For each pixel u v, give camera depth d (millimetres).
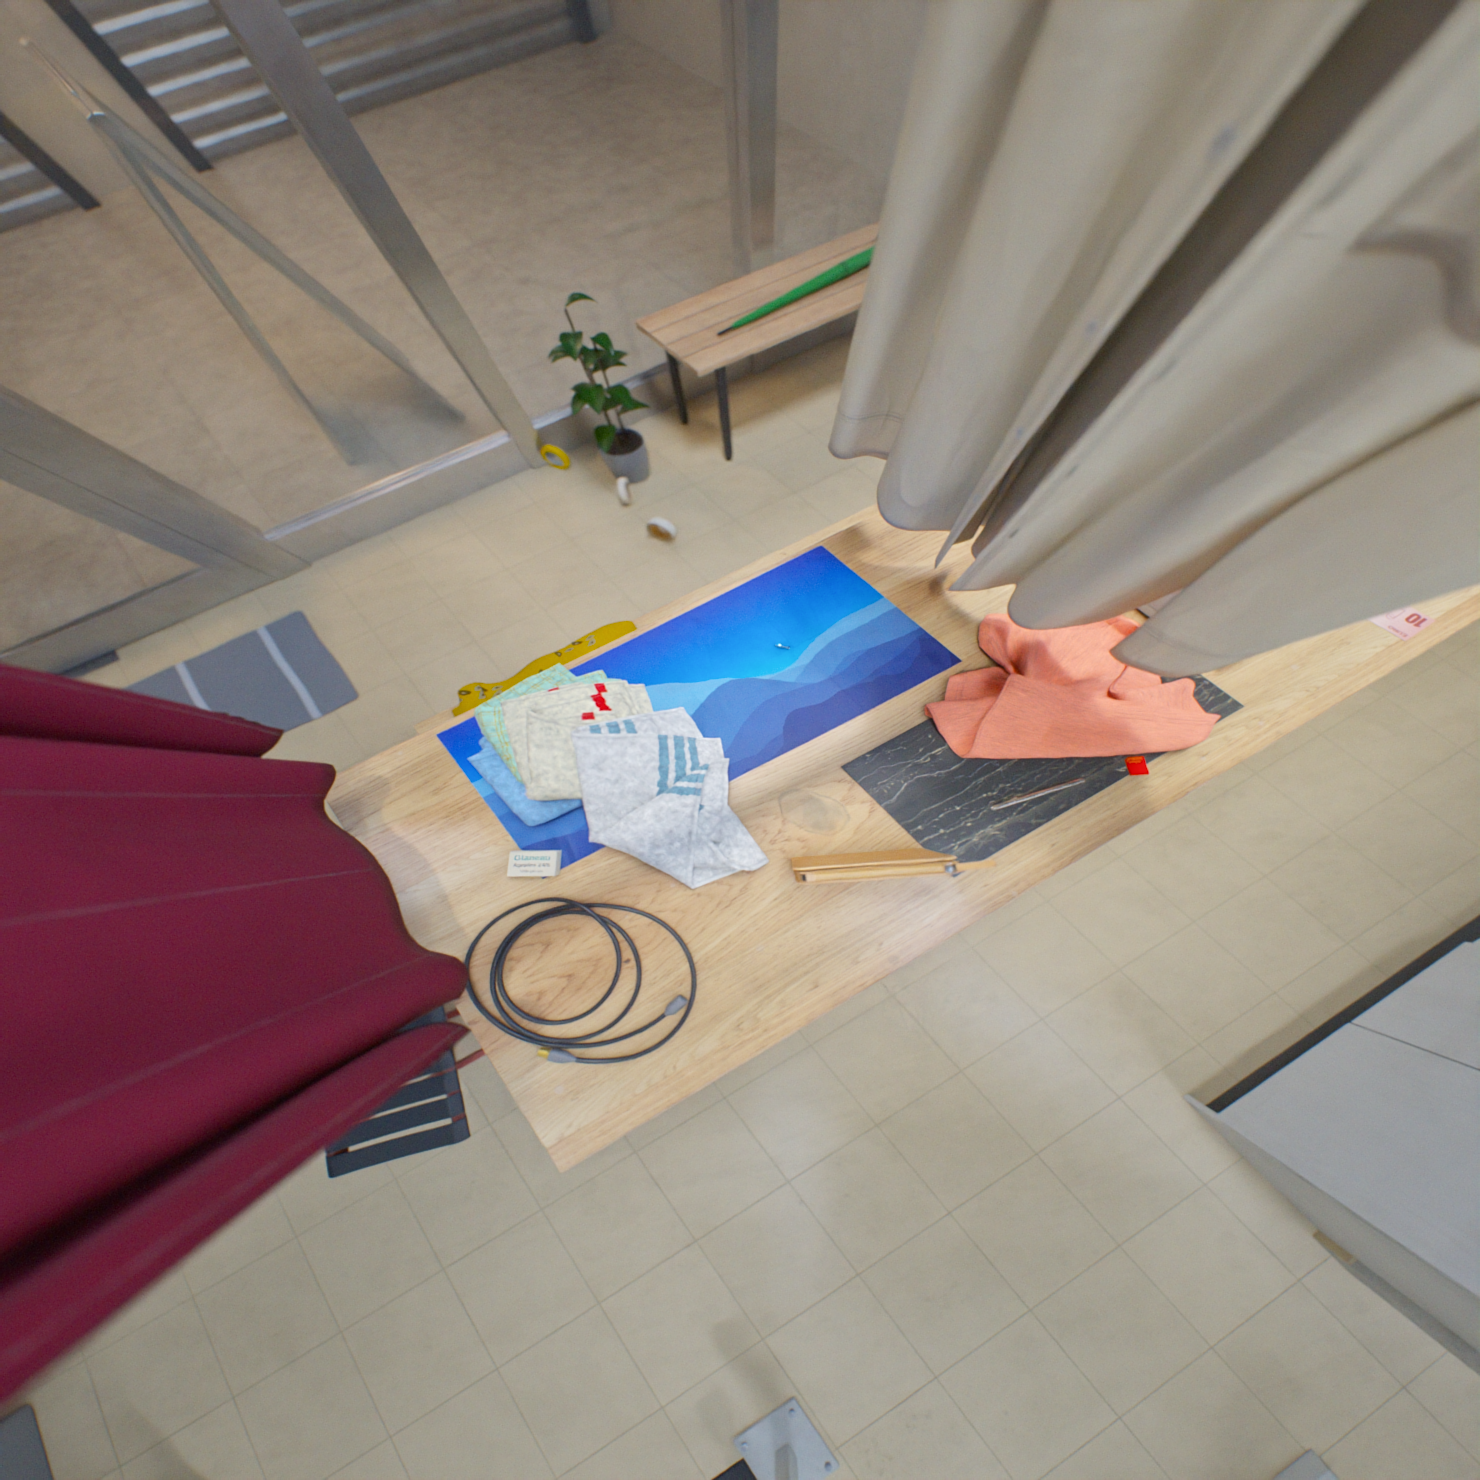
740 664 666
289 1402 1131
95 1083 240
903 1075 1277
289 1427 1118
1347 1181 914
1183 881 1391
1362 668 629
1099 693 618
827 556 713
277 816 461
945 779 605
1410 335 226
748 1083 1285
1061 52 238
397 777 638
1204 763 601
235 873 362
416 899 590
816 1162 1228
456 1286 1183
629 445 1766
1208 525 343
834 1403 1093
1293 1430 1051
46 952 249
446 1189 1242
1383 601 320
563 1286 1175
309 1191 1253
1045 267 311
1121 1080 1254
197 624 1793
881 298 406
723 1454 1076
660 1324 1146
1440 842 1395
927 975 1345
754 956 555
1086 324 304
